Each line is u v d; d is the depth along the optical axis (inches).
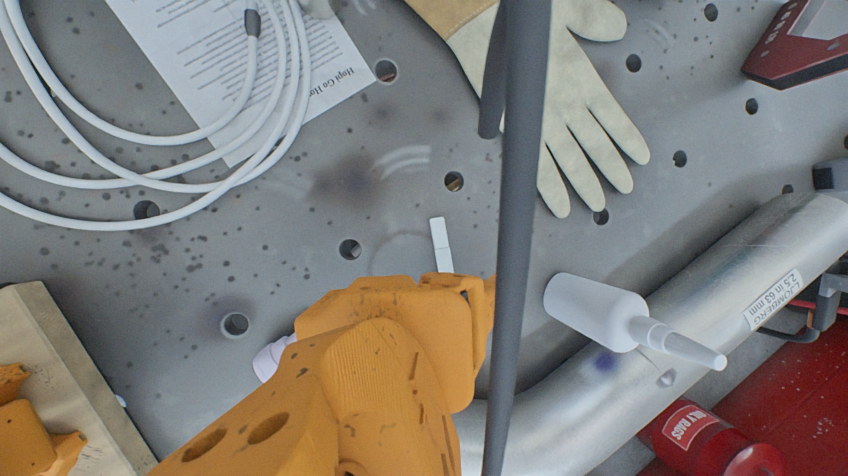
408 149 8.79
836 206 9.12
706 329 8.31
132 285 7.74
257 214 8.18
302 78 8.16
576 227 9.92
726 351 8.37
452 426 3.75
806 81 8.78
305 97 8.00
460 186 9.41
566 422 7.94
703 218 10.82
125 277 7.71
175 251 7.88
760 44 10.60
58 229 7.39
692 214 10.72
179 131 7.74
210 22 7.69
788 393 51.06
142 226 7.54
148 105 7.58
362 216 8.68
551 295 9.38
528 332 9.83
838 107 11.68
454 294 3.87
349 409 2.11
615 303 7.08
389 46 8.54
